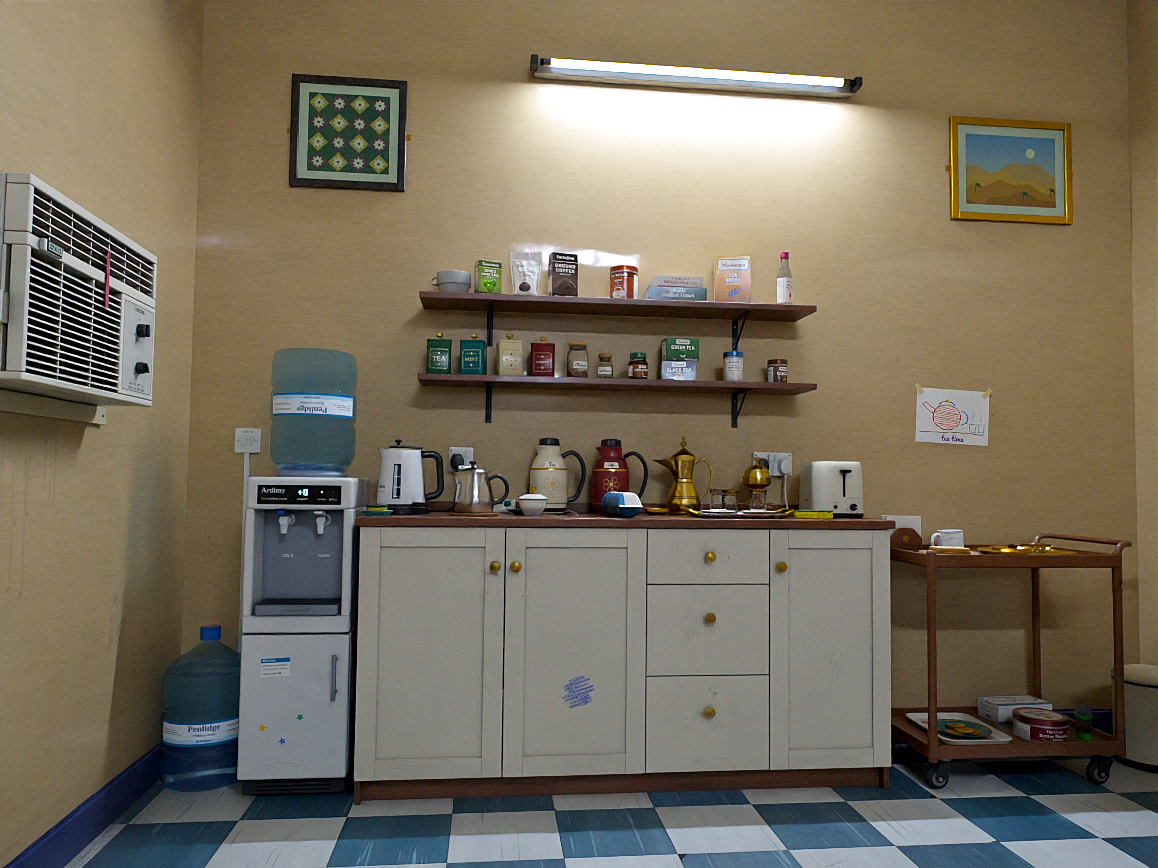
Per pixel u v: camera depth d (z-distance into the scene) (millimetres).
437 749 2407
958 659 3060
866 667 2561
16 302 1540
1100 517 3150
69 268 1724
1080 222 3199
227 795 2446
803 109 3096
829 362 3060
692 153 3040
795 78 3011
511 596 2444
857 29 3135
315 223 2878
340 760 2426
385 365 2881
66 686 2008
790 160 3081
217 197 2845
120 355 1944
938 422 3094
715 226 3036
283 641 2424
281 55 2892
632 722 2465
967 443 3103
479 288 2769
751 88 3044
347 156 2892
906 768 2750
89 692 2126
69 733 2027
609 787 2498
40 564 1881
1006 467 3117
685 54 3055
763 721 2509
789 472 2967
